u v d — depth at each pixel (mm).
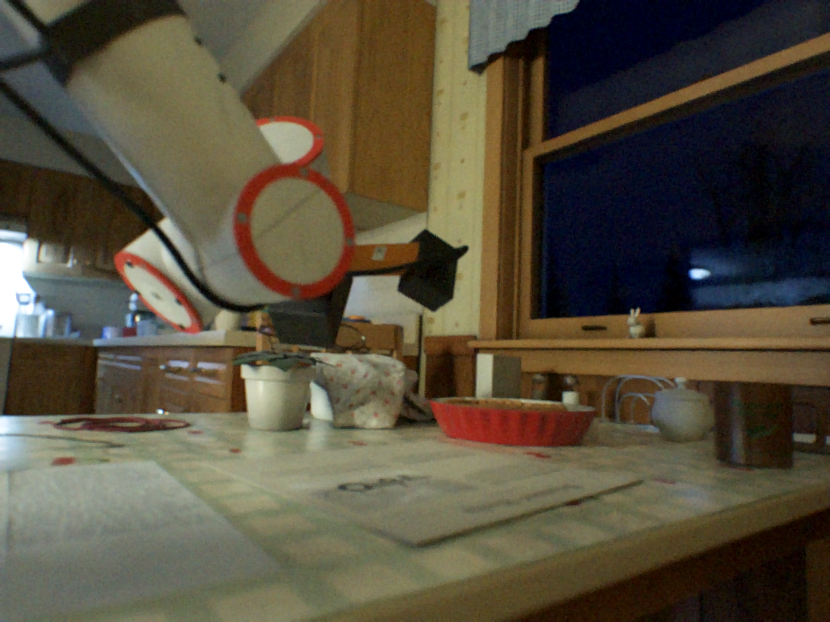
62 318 3841
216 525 313
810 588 748
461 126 1770
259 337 1249
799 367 936
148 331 3291
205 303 386
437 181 1846
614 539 323
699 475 537
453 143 1796
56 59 264
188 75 283
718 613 1012
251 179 297
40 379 3544
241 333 1456
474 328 1625
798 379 935
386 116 1791
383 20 1808
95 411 3533
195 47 291
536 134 1639
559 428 684
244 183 302
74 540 278
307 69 2036
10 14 266
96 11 258
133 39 268
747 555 564
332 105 1833
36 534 285
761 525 434
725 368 1032
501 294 1549
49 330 3790
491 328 1545
